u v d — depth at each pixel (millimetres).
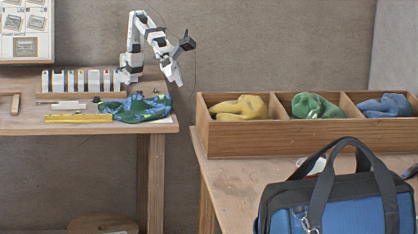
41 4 2915
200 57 3166
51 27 2920
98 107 2693
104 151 3239
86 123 2582
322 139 2555
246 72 3215
